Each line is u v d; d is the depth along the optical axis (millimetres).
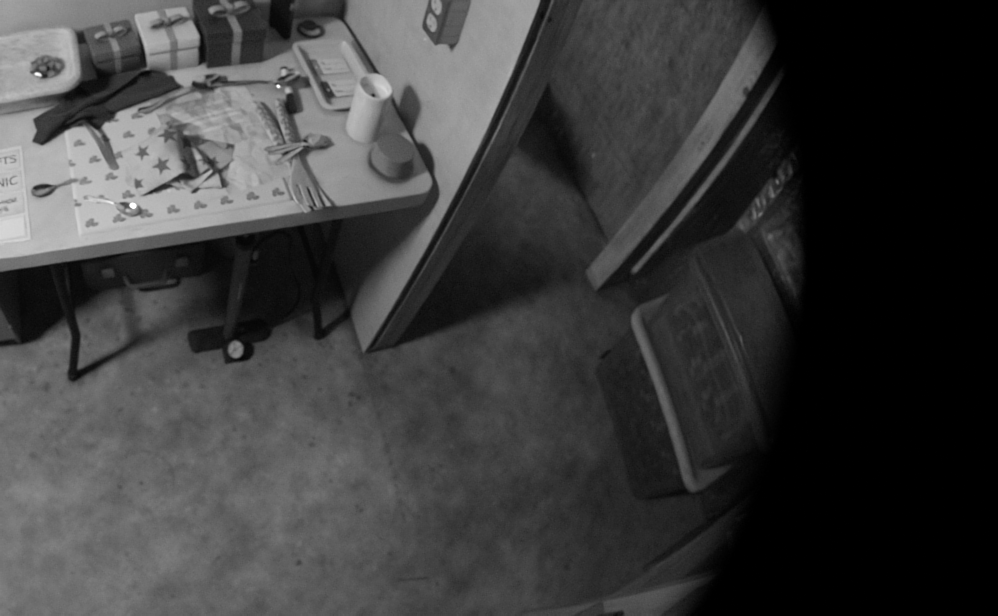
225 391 1697
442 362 1653
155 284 1836
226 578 1407
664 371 1182
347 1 1397
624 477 1323
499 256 1819
